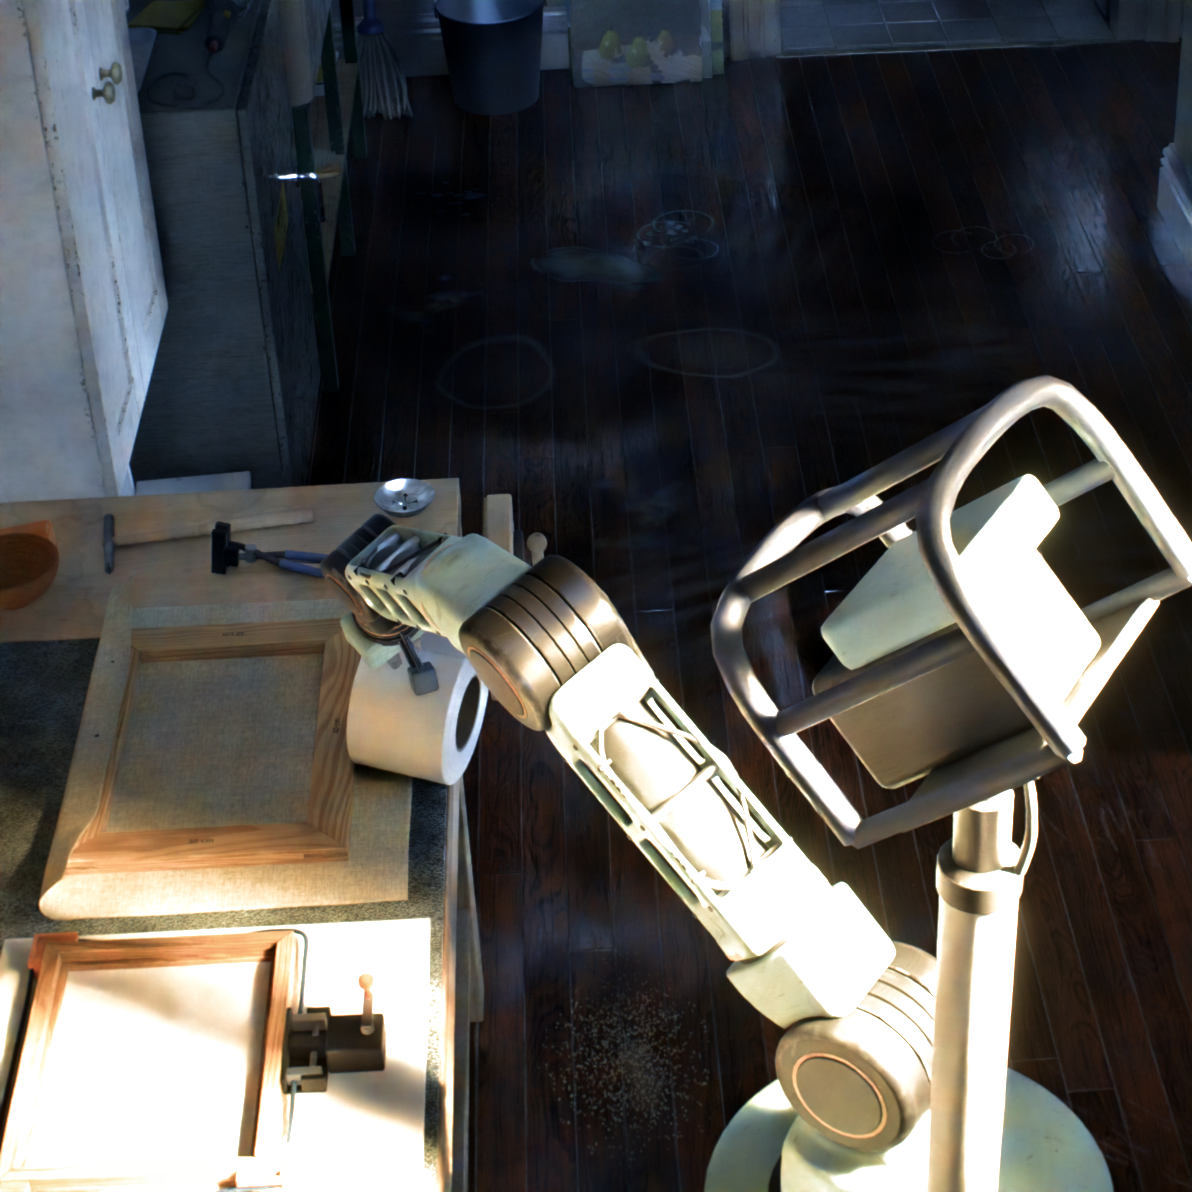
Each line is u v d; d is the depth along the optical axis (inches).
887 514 56.25
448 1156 87.80
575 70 245.23
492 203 223.84
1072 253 212.74
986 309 204.37
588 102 242.95
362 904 94.09
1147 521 60.01
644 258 213.71
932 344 199.50
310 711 104.56
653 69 245.68
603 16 243.48
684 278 210.33
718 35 246.48
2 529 114.48
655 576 172.11
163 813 98.91
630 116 239.77
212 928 93.04
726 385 194.60
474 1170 125.84
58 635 109.74
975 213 219.79
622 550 175.00
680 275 210.82
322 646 107.90
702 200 223.30
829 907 72.93
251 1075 86.08
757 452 185.88
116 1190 81.46
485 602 75.32
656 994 136.74
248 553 112.97
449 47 238.55
